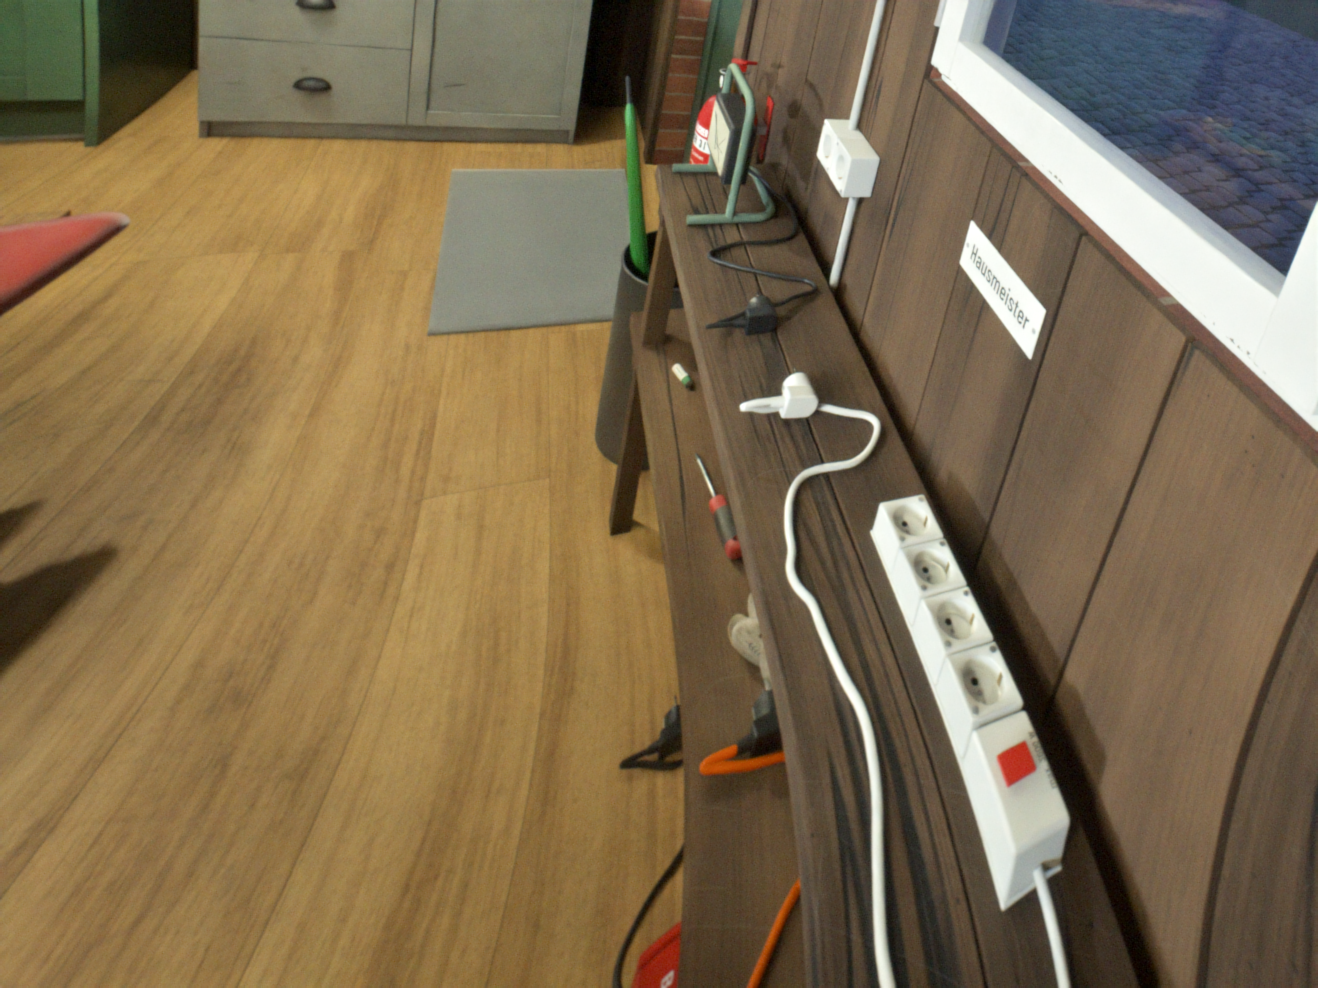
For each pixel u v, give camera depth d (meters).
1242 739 0.594
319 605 1.454
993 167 0.951
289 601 1.458
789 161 1.629
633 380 1.568
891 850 0.641
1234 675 0.600
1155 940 0.664
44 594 1.489
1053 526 0.796
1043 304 0.843
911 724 0.712
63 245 1.437
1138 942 0.678
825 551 0.848
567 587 1.532
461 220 2.490
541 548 1.590
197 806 1.288
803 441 0.981
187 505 1.584
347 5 2.622
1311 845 0.555
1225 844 0.620
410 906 1.215
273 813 1.276
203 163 2.486
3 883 1.271
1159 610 0.667
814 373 1.096
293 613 1.444
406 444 1.736
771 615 0.770
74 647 1.430
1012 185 0.912
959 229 1.010
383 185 2.578
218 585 1.478
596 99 3.446
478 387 1.920
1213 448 0.635
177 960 1.208
